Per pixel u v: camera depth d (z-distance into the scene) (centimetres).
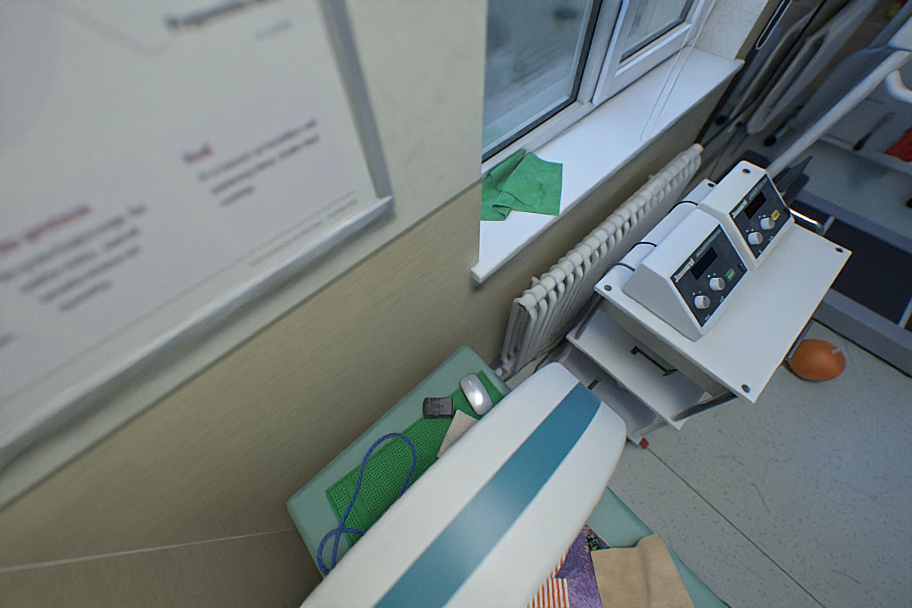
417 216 55.4
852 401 154.5
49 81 21.3
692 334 86.5
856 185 222.4
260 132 31.3
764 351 86.4
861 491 136.9
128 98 24.1
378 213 46.7
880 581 122.8
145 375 39.4
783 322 90.2
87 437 39.3
